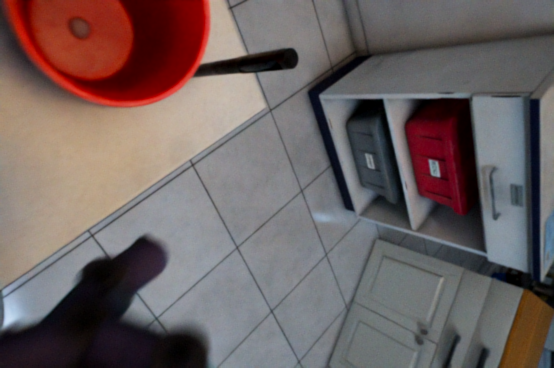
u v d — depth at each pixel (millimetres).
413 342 1820
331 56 1686
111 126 295
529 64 1081
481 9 1300
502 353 1564
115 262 100
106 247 1200
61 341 75
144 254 104
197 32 232
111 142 297
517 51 1182
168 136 326
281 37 1492
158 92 220
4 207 259
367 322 2027
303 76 1602
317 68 1645
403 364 1816
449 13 1383
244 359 1676
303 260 1808
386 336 1922
